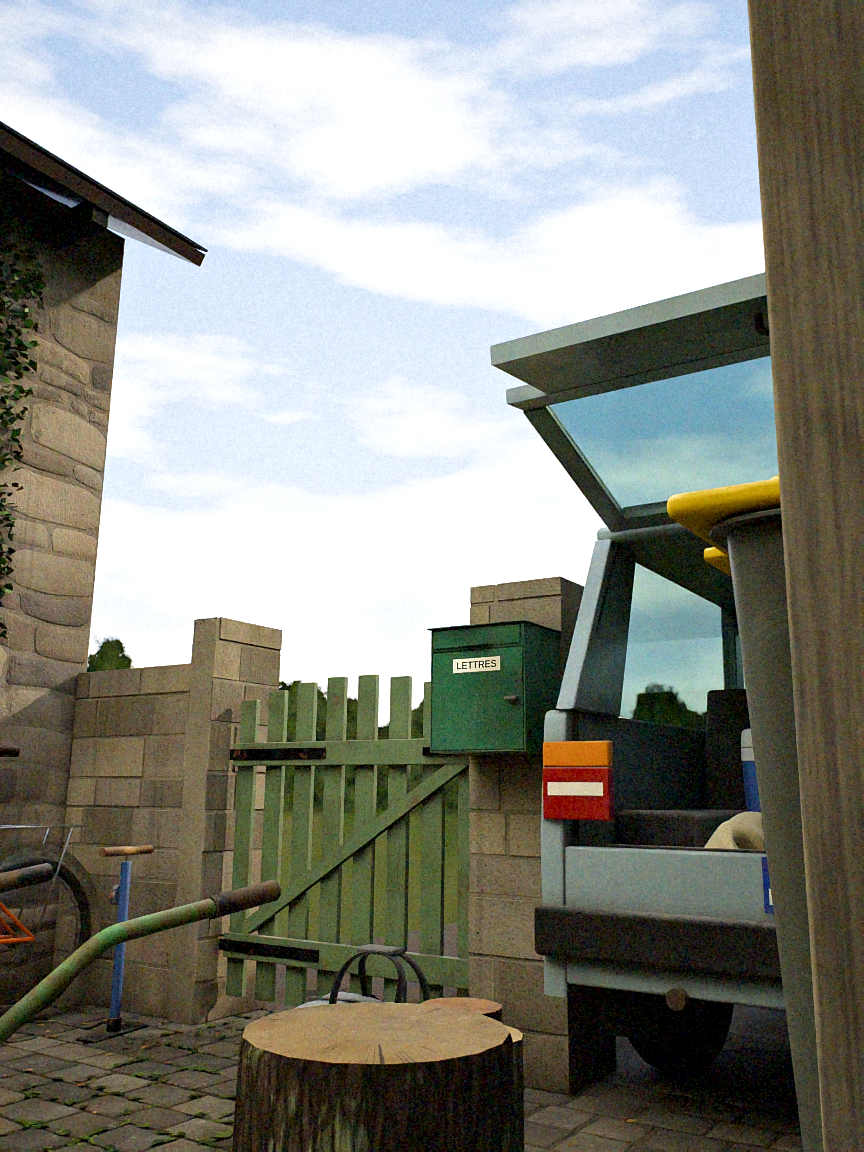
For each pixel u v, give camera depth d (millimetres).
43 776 3567
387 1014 1436
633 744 2717
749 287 1708
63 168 3531
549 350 1912
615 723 2629
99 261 4034
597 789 2258
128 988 3269
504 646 2500
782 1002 1979
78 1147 2011
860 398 531
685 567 2974
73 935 3465
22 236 3742
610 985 2175
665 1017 2463
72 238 3793
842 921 488
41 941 3484
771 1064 2722
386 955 2272
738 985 2031
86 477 3862
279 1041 1272
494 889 2614
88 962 1320
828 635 518
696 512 688
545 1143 2070
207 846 3199
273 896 1579
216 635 3342
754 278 1704
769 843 656
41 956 3482
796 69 588
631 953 2118
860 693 504
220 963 3194
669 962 2071
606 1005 2459
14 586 3552
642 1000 2413
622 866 2211
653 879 2168
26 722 3533
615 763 2600
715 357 1992
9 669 3498
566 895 2271
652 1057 2547
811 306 556
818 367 547
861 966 480
